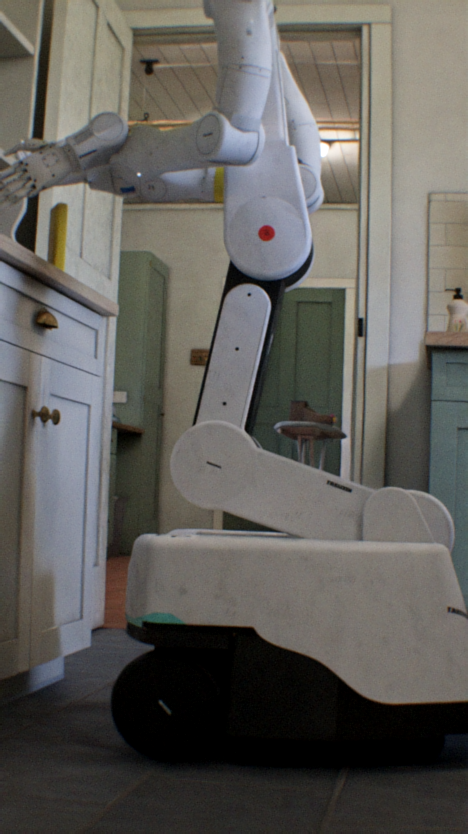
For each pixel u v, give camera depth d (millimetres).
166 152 2237
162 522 9522
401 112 4015
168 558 2013
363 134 4027
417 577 2058
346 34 4111
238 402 2227
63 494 2694
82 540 2845
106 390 4026
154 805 1719
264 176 2214
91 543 2891
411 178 3996
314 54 6176
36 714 2400
